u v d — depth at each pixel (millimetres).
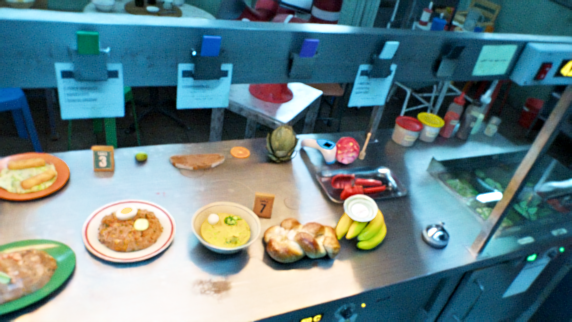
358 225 1262
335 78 723
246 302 1069
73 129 3020
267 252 1214
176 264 1121
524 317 2412
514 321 2128
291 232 1216
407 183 1622
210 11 4008
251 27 615
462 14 5260
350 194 1426
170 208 1281
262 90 1961
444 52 788
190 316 1009
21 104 2428
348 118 3926
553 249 1582
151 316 990
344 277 1193
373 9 4323
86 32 512
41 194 1201
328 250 1204
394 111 4226
